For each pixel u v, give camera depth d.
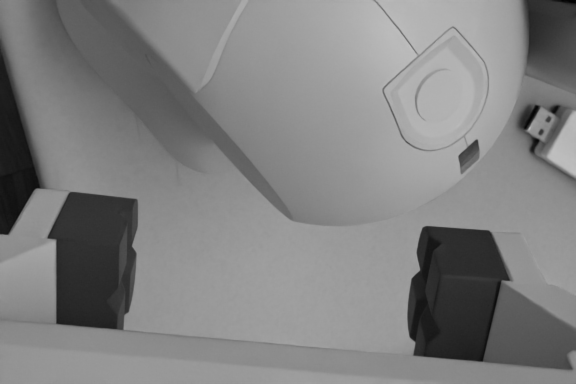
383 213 0.236
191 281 0.365
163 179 0.350
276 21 0.204
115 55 0.306
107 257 0.124
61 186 0.338
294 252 0.378
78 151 0.337
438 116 0.216
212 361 0.086
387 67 0.204
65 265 0.124
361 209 0.230
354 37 0.202
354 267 0.390
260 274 0.375
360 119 0.208
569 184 0.417
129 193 0.347
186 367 0.085
